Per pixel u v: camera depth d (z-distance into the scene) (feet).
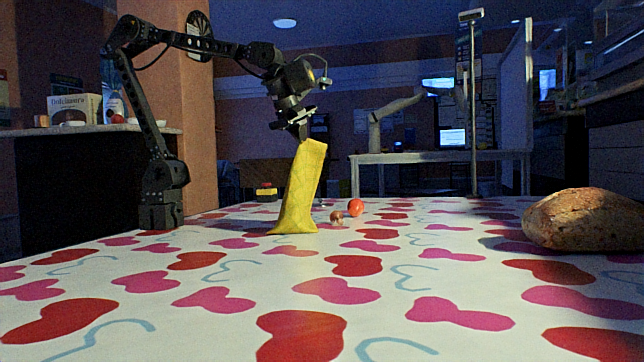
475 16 5.434
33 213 8.440
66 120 9.213
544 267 2.171
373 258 2.490
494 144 25.369
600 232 2.336
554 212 2.453
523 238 2.905
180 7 9.094
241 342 1.406
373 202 5.478
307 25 23.478
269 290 1.952
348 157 9.896
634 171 4.845
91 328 1.574
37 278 2.313
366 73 26.195
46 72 16.668
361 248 2.771
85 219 8.153
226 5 20.027
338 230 3.482
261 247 2.917
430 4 20.876
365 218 4.098
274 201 6.036
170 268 2.426
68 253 2.950
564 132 8.240
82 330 1.558
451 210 4.449
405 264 2.328
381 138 26.985
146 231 3.787
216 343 1.405
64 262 2.676
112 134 7.900
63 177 8.219
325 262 2.436
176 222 3.964
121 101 8.977
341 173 27.732
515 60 10.423
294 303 1.765
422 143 26.399
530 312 1.576
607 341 1.319
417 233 3.226
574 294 1.754
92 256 2.824
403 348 1.320
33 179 8.393
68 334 1.526
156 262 2.586
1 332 1.568
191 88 9.440
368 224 3.732
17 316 1.731
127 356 1.334
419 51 26.129
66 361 1.315
